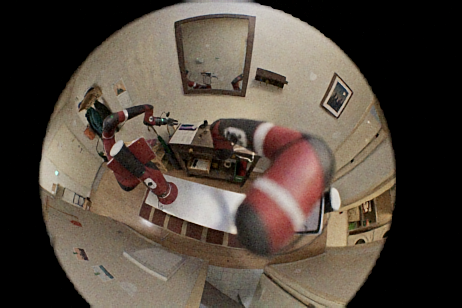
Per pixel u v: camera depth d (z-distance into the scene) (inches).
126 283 8.01
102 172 66.51
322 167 3.49
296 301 9.09
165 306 7.48
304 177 3.78
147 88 24.03
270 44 7.45
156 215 53.16
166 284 15.51
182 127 39.52
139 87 22.59
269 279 30.26
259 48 9.93
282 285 21.10
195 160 60.98
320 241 42.06
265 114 30.56
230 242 48.03
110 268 8.54
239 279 38.27
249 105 29.19
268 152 7.63
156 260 24.66
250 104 28.73
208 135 36.87
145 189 60.24
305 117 24.50
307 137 4.42
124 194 57.86
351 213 40.35
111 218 48.51
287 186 3.97
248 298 31.15
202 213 30.03
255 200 4.51
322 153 3.61
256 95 24.98
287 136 5.79
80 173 39.18
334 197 7.37
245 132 9.16
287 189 3.92
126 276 10.20
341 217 46.50
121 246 22.05
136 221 50.47
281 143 6.11
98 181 61.66
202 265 35.38
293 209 3.56
